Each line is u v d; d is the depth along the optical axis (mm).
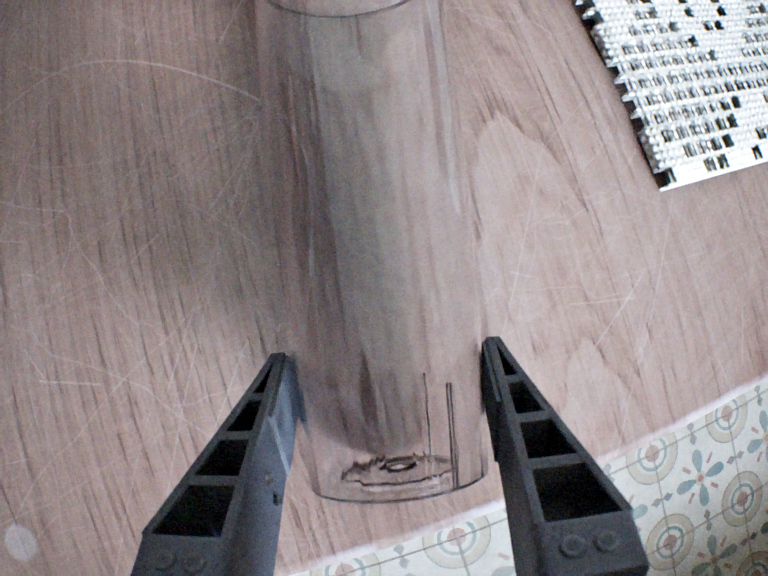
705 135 197
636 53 208
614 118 202
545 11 207
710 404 190
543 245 192
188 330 179
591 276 192
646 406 187
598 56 206
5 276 175
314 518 173
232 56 193
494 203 193
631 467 945
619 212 196
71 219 180
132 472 170
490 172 194
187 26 194
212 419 175
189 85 190
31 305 175
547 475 102
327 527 173
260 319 181
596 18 208
